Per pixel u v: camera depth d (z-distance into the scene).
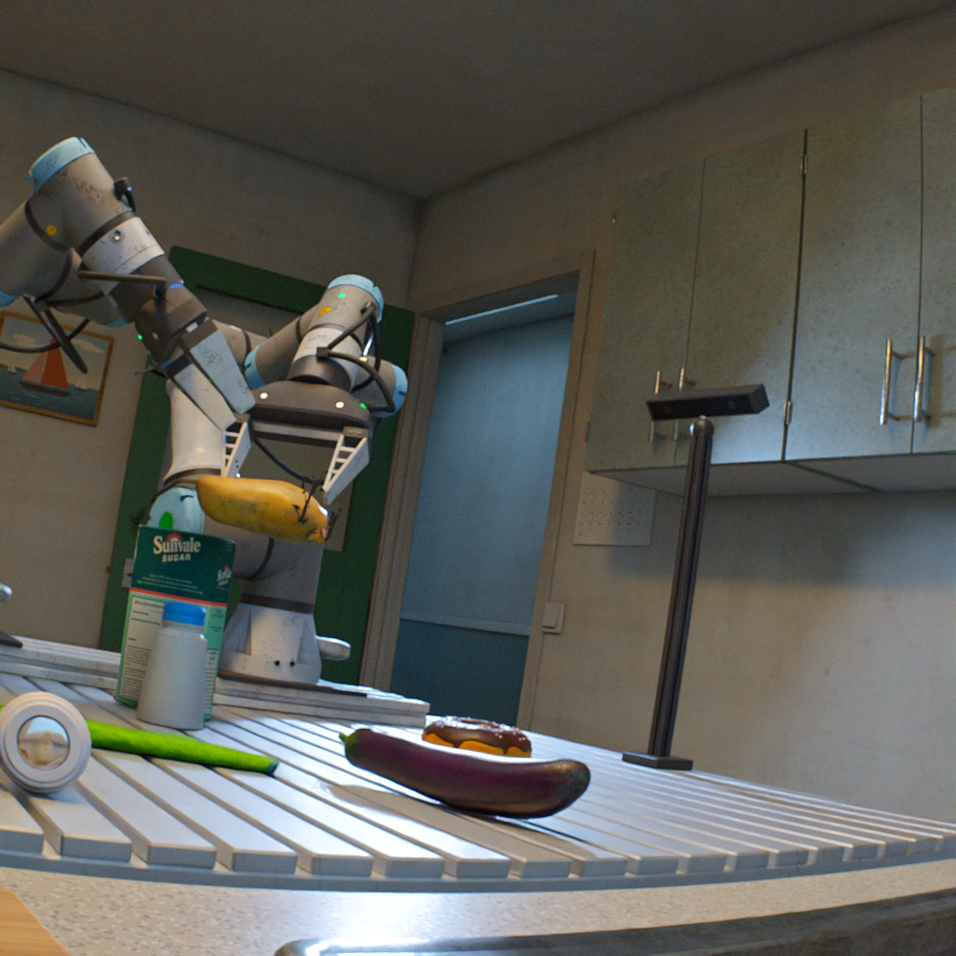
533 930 0.449
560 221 3.464
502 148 3.647
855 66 2.534
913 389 1.894
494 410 5.829
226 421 1.045
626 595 2.896
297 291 3.797
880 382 1.961
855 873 0.649
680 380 2.349
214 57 3.207
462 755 0.782
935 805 2.005
